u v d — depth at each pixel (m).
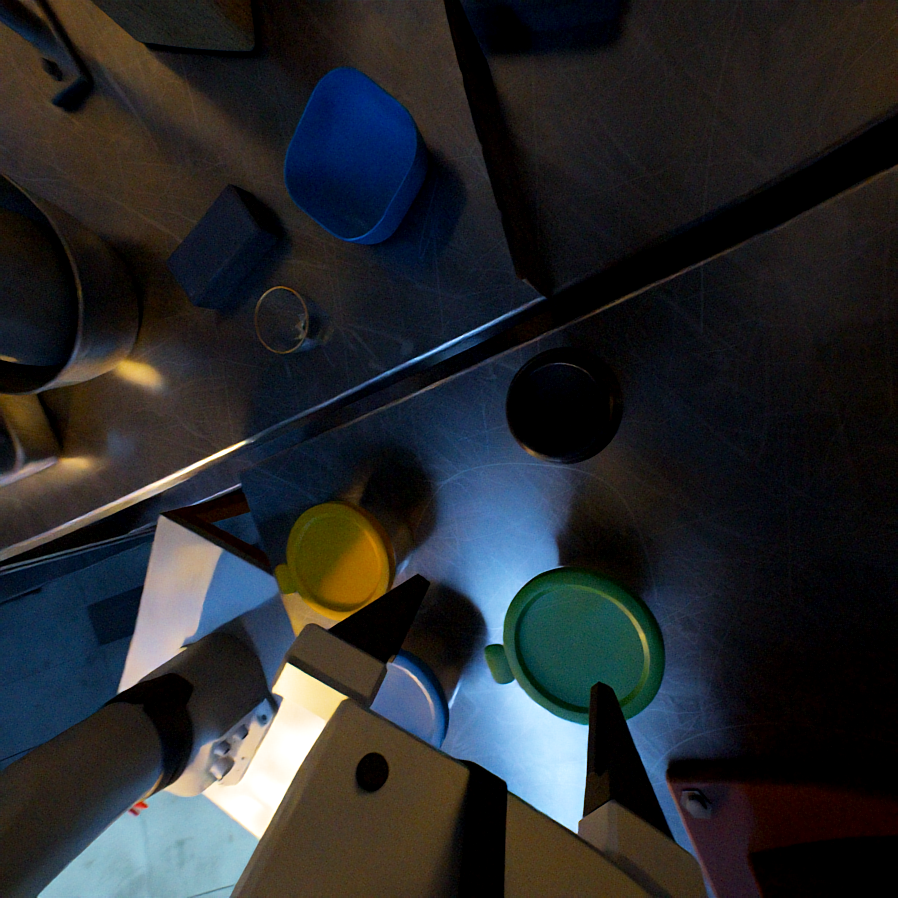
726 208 0.334
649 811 0.131
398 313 0.426
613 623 0.298
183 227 0.497
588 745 0.145
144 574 1.828
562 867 0.101
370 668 0.123
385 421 0.442
